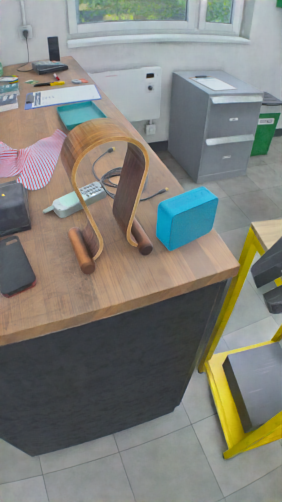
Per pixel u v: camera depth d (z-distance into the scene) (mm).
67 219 679
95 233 558
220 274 584
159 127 2615
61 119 1057
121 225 580
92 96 1244
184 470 1055
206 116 2025
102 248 561
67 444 1072
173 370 854
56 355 575
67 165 451
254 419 971
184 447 1121
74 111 1121
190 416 1214
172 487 1009
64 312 512
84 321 528
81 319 521
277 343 1183
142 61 2162
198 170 2335
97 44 1941
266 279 336
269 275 333
